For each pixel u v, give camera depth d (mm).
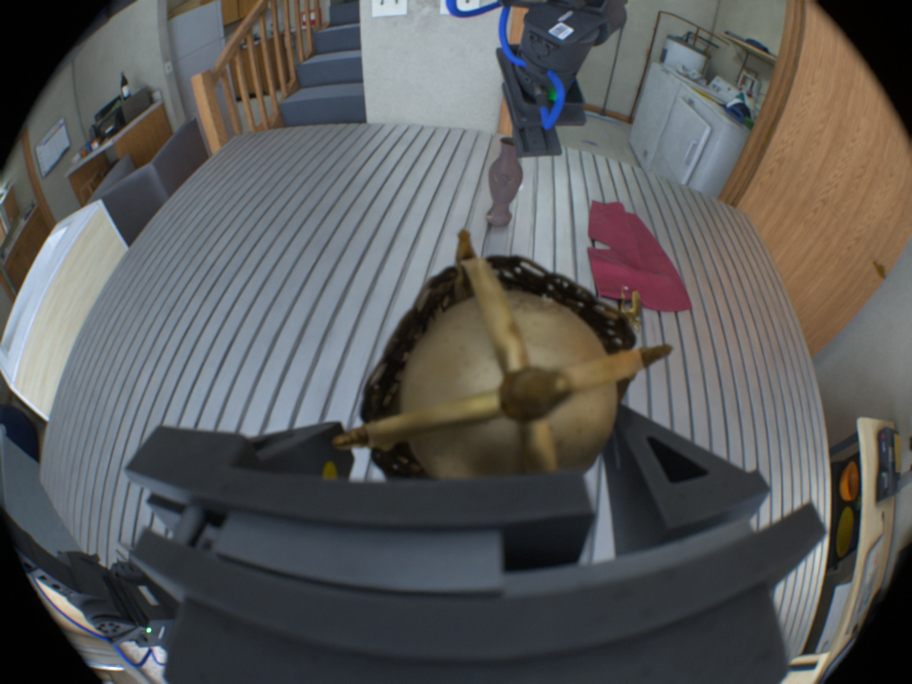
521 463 70
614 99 2798
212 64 1630
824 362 1085
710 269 633
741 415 454
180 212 661
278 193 678
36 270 514
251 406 425
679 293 579
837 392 946
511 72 254
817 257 823
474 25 725
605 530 369
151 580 232
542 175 746
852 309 785
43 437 819
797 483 380
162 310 498
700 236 694
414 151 776
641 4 1698
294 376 454
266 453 62
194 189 716
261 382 445
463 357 74
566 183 737
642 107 2204
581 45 178
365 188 683
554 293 99
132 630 117
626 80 2557
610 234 646
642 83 2522
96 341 447
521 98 254
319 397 441
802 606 232
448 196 675
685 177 1576
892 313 528
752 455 416
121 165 1153
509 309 70
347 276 551
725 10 1184
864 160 354
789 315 594
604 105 2796
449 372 75
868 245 554
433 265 587
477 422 65
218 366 452
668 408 459
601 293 553
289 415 424
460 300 123
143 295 516
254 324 494
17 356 274
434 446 76
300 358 469
